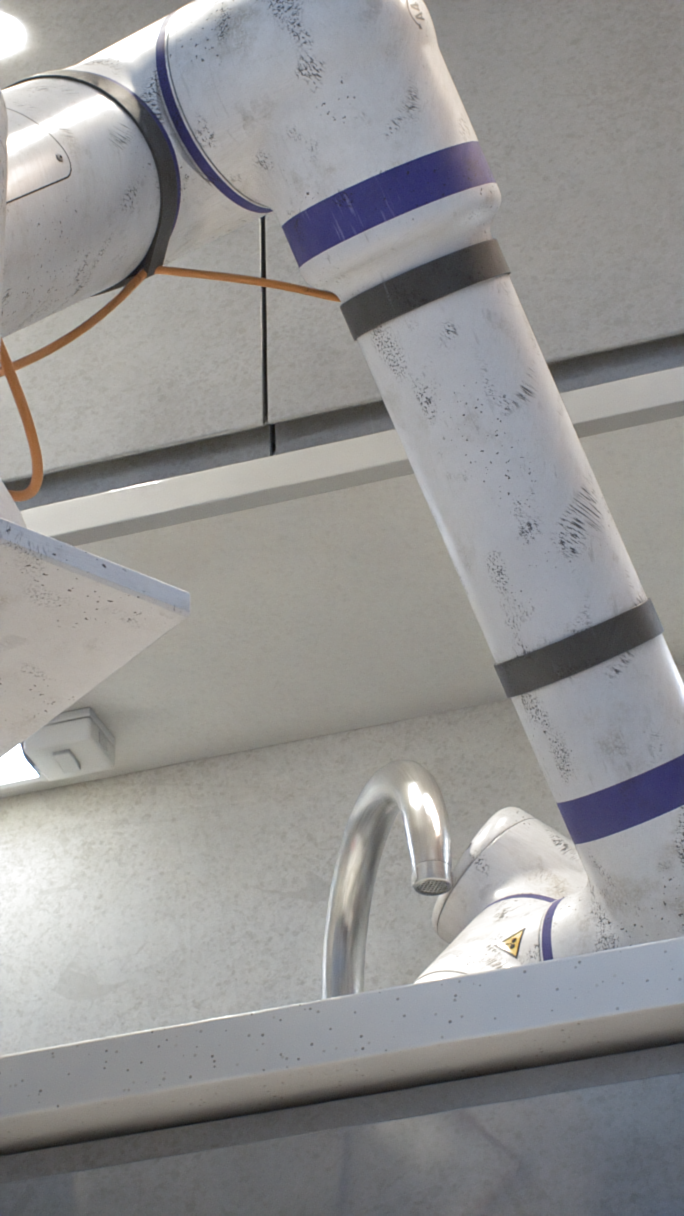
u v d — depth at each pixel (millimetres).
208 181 2018
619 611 1991
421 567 2444
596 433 2262
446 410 1984
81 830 2666
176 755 2657
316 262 1994
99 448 2372
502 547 1986
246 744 2645
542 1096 1695
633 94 2383
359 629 2511
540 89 2414
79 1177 1757
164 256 2013
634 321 2278
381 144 1964
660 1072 1697
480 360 1981
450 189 1974
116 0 2603
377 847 2320
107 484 2373
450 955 2064
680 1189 1645
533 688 1995
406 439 2013
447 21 2478
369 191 1965
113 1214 1739
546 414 1995
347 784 2608
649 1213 1643
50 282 1878
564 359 2284
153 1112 1765
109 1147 1778
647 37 2407
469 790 2569
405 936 2520
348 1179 1706
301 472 2305
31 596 1337
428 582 2461
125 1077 1755
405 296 1980
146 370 2396
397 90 1970
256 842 2607
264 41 1970
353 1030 1726
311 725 2624
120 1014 2565
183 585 2457
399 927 2526
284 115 1976
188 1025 1760
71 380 2414
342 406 2322
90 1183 1753
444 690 2586
